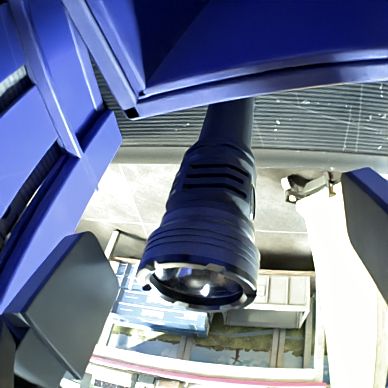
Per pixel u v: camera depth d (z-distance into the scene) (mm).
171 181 1417
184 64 62
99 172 209
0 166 129
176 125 231
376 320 759
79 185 185
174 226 104
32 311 52
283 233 1572
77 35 175
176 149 249
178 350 1597
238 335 1634
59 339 57
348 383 700
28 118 146
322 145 222
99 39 53
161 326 1542
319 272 998
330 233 1049
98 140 204
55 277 63
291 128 216
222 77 56
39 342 53
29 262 140
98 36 53
